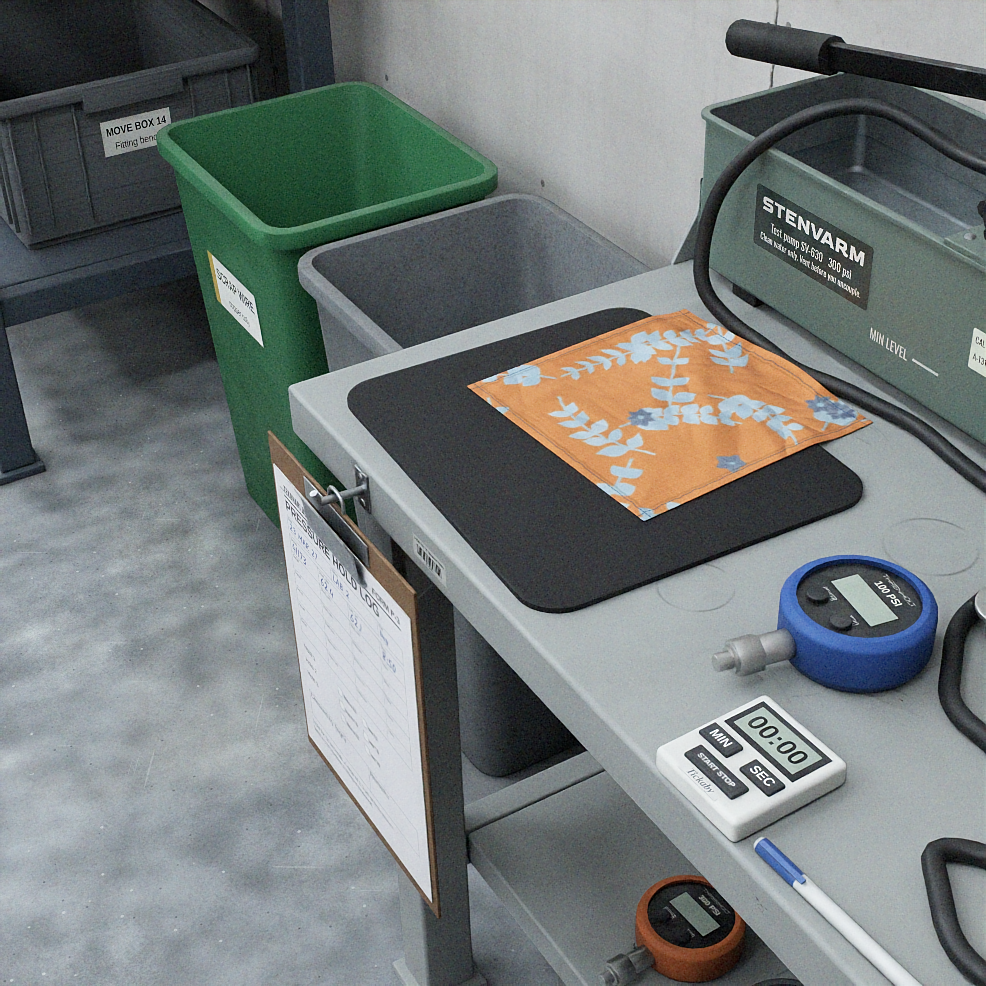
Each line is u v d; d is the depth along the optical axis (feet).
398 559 4.082
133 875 5.572
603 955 4.441
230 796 5.863
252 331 6.361
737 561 3.391
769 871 2.712
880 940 2.590
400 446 3.746
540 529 3.474
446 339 4.165
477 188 6.013
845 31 4.682
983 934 2.594
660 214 5.826
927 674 3.094
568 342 4.109
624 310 4.235
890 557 3.389
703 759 2.838
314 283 5.404
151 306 8.843
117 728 6.164
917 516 3.502
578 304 4.296
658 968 4.349
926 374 3.720
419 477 3.643
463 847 4.786
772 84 5.054
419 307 5.893
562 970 4.477
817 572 3.167
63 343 8.541
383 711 3.904
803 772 2.814
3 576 6.941
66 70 8.705
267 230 5.728
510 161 6.664
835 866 2.717
